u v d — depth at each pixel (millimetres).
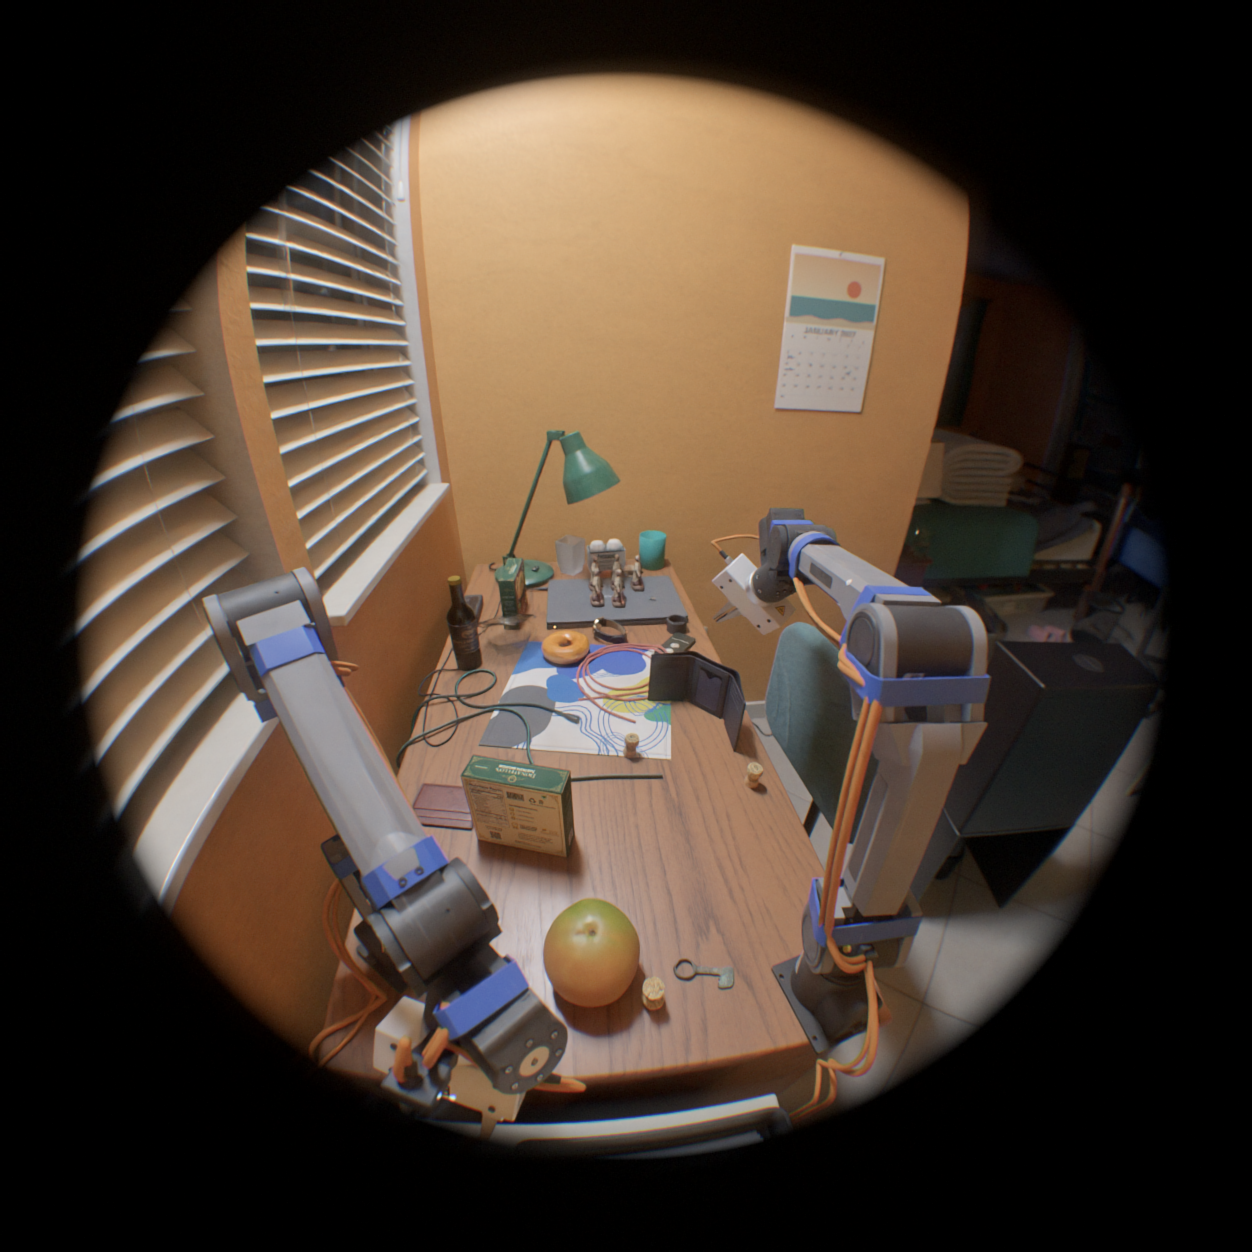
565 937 438
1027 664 855
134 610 343
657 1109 593
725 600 1654
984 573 2364
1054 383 4283
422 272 1051
